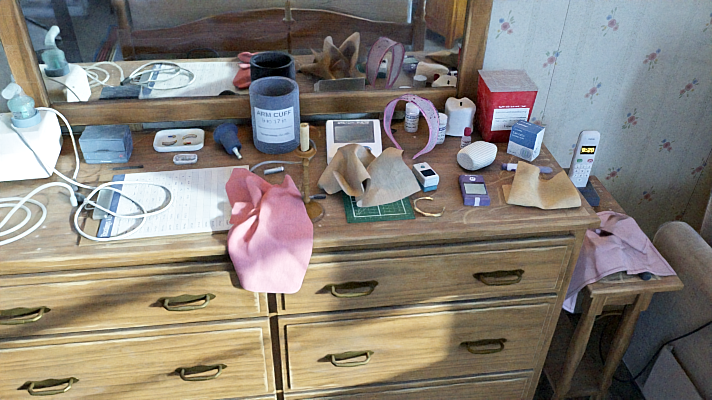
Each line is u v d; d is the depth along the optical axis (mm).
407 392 1412
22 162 1195
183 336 1205
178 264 1108
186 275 1112
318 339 1262
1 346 1165
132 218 1139
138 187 1221
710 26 1476
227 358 1260
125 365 1233
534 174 1221
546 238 1188
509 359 1388
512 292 1263
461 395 1447
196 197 1197
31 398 1255
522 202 1192
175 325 1201
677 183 1767
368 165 1212
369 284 1179
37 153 1184
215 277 1123
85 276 1089
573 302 1370
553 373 1633
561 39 1444
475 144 1295
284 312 1210
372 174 1193
